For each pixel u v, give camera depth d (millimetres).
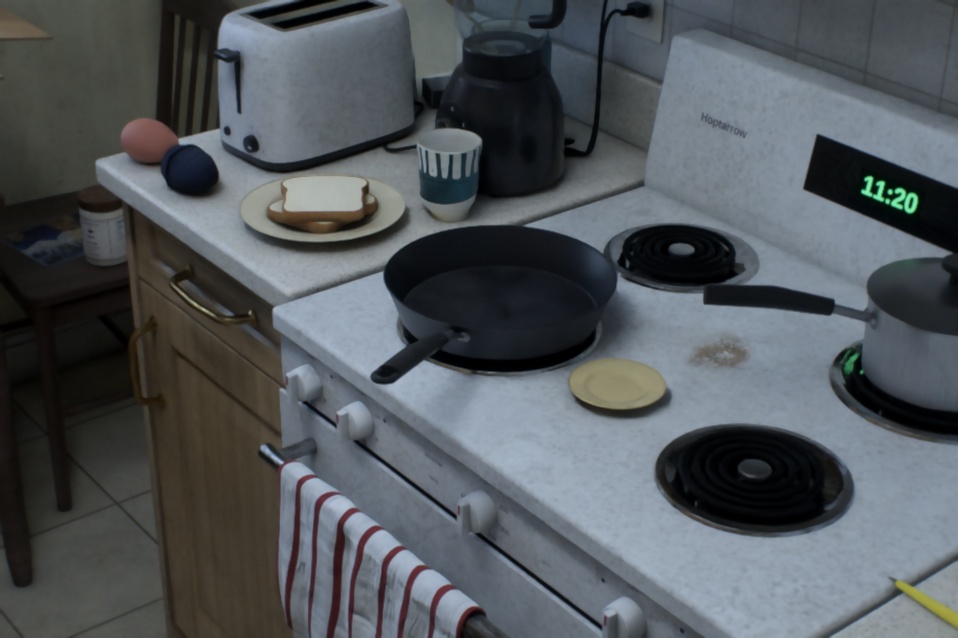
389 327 1734
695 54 1987
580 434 1546
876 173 1795
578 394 1587
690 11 2054
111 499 3020
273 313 1773
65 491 2963
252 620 2267
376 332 1724
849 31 1856
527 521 1499
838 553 1380
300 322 1742
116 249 2867
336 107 2099
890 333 1558
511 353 1632
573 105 2277
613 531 1405
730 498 1431
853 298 1809
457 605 1522
